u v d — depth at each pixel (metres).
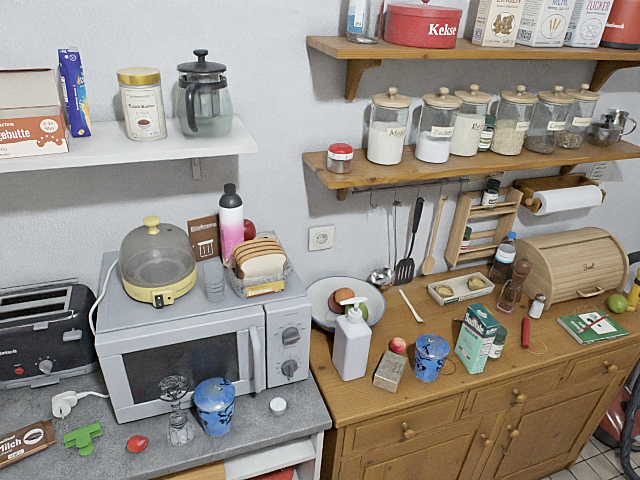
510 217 1.529
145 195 1.105
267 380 1.049
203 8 0.940
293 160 1.195
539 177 1.543
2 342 0.963
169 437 0.945
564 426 1.622
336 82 1.124
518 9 1.021
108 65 0.933
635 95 1.508
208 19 0.954
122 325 0.876
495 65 1.257
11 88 0.790
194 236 1.036
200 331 0.900
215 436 0.962
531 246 1.477
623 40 1.170
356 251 1.437
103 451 0.917
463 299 1.476
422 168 1.136
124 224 1.125
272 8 0.986
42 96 0.812
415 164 1.157
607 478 1.864
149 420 0.987
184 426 0.934
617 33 1.168
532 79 1.326
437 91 1.237
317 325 1.341
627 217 1.859
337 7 1.031
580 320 1.400
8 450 0.890
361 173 1.085
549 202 1.443
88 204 1.068
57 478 0.862
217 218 1.047
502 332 1.210
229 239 1.007
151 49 0.946
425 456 1.361
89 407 1.006
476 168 1.162
